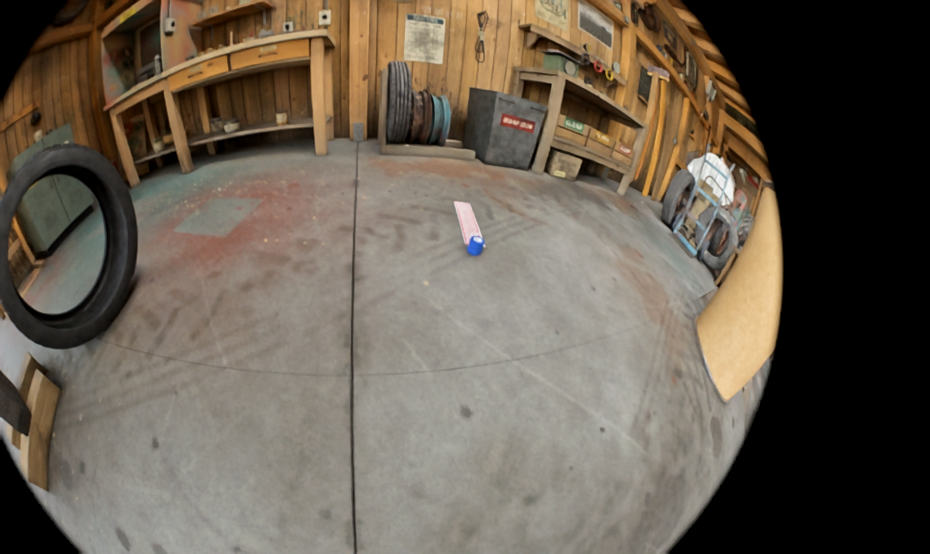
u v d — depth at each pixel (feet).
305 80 5.303
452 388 1.505
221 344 1.676
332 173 4.265
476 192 3.871
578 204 4.074
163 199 3.837
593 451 0.969
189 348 1.606
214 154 6.076
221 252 2.530
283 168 4.560
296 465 1.102
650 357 1.410
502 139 4.722
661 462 0.568
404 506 0.941
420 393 1.486
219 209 3.319
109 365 1.290
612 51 3.400
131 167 4.503
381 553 0.713
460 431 1.277
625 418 1.063
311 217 3.079
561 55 3.269
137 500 0.577
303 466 1.103
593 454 0.951
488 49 4.633
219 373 1.493
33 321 0.548
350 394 1.479
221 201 3.528
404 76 3.857
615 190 5.821
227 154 5.891
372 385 1.529
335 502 0.953
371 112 6.084
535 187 4.427
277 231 2.839
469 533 0.767
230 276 2.246
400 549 0.731
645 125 3.531
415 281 2.265
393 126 4.499
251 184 3.993
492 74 5.162
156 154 4.619
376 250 2.593
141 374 1.335
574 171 5.131
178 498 0.741
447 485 1.023
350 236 2.773
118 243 1.965
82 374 1.099
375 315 1.968
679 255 3.059
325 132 4.808
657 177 6.016
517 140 4.705
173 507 0.675
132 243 1.851
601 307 1.987
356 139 6.196
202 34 3.658
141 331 1.638
